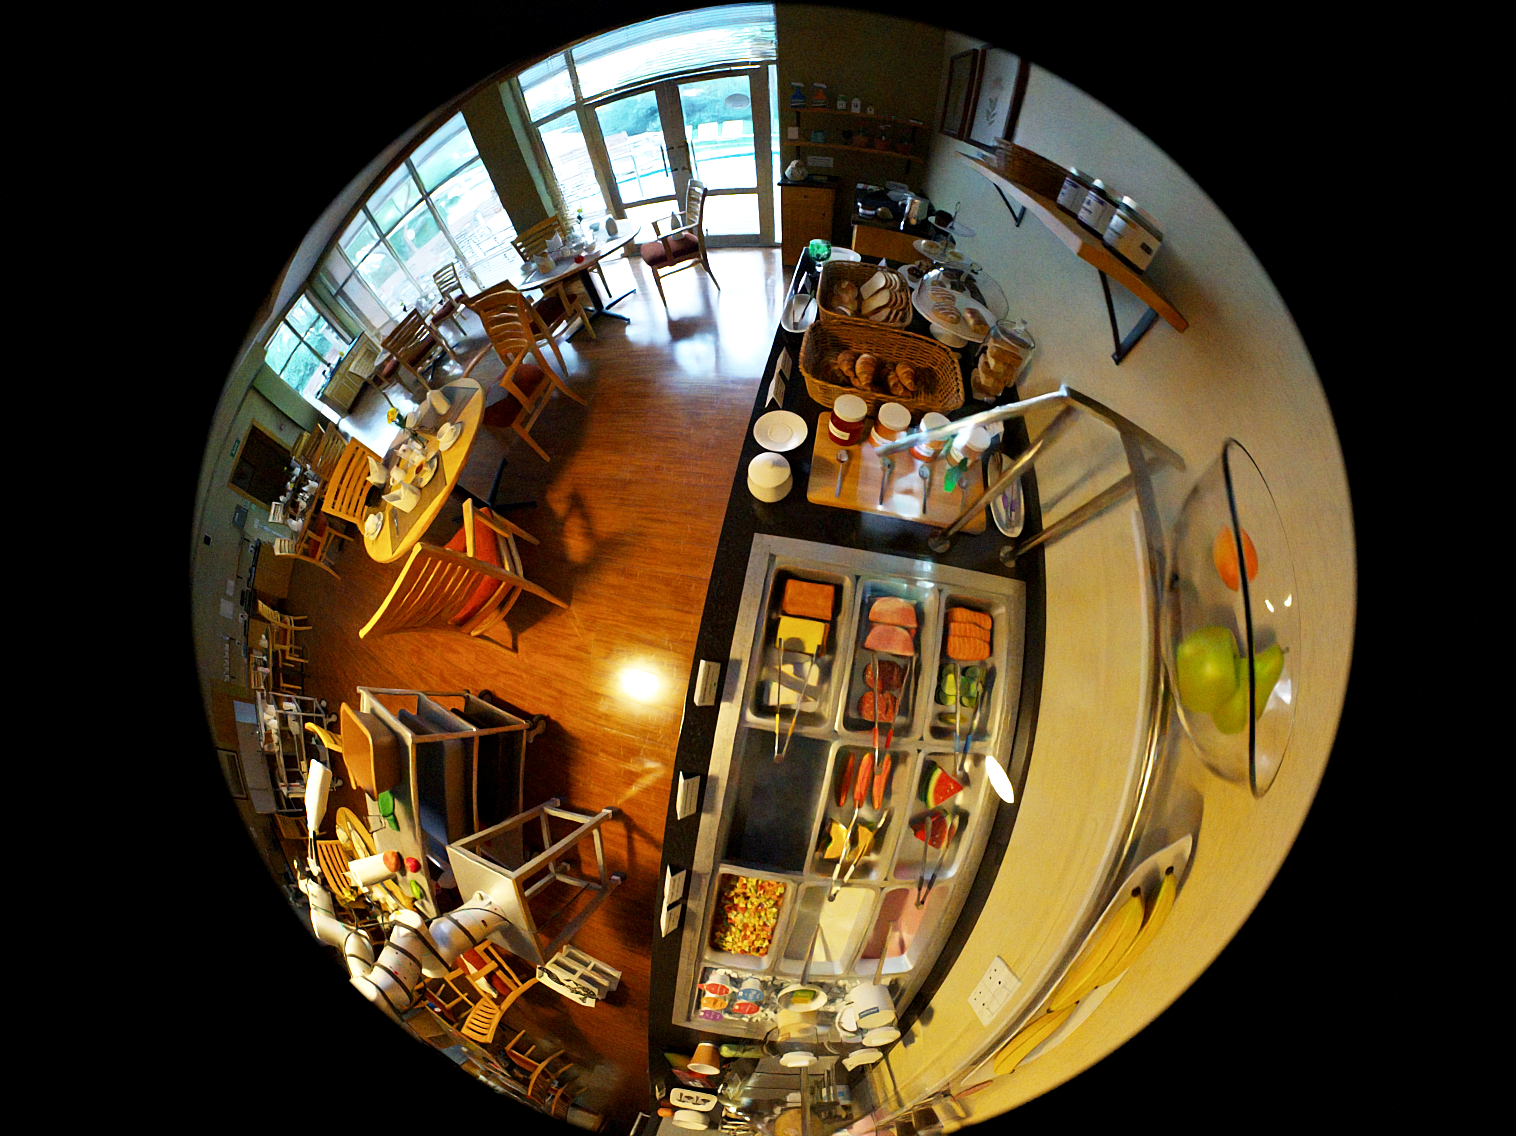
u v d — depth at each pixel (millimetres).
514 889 585
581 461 1828
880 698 674
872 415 779
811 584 723
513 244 1419
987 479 740
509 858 1113
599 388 1973
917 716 639
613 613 1606
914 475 722
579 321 2222
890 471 725
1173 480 279
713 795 595
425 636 1598
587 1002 781
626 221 1589
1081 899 243
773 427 774
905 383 749
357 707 1455
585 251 1408
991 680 666
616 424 1881
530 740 1294
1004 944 328
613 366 2021
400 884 481
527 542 1717
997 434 773
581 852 1304
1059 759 458
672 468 1784
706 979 484
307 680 1485
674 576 1641
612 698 1508
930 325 875
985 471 745
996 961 305
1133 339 293
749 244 2441
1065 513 574
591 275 2469
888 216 1158
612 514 1732
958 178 790
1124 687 354
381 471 1028
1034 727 554
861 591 695
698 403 1890
